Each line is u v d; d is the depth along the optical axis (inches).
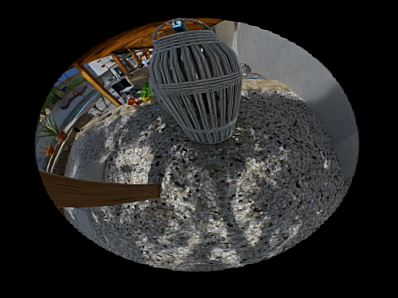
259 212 12.79
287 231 7.87
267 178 16.05
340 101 7.79
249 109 25.57
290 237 6.43
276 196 13.64
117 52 53.49
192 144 23.44
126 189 10.95
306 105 22.51
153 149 24.83
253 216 12.63
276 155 17.97
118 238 11.26
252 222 11.84
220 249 9.04
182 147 23.51
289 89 26.56
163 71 6.43
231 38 34.88
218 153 20.99
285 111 22.89
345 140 8.86
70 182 4.15
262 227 10.62
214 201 15.86
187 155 22.22
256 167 17.80
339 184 7.98
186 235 12.41
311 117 19.99
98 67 203.85
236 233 11.16
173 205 16.73
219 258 7.24
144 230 13.53
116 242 10.02
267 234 9.17
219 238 10.87
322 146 15.13
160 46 4.45
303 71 14.73
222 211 14.41
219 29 32.80
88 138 38.44
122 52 61.31
